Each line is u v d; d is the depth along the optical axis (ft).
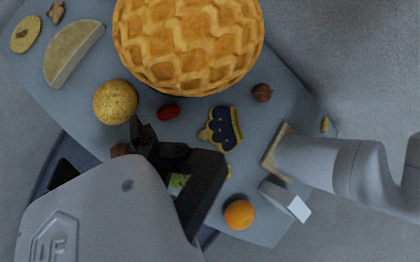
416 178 0.216
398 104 0.634
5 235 1.546
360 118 1.050
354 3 0.484
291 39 1.003
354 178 0.481
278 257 2.086
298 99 1.180
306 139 0.868
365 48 0.623
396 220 0.865
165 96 0.932
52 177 0.319
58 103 0.770
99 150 0.828
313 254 1.644
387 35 0.447
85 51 0.796
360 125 1.104
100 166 0.227
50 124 2.373
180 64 0.544
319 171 0.676
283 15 0.879
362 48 0.640
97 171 0.219
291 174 0.897
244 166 1.039
